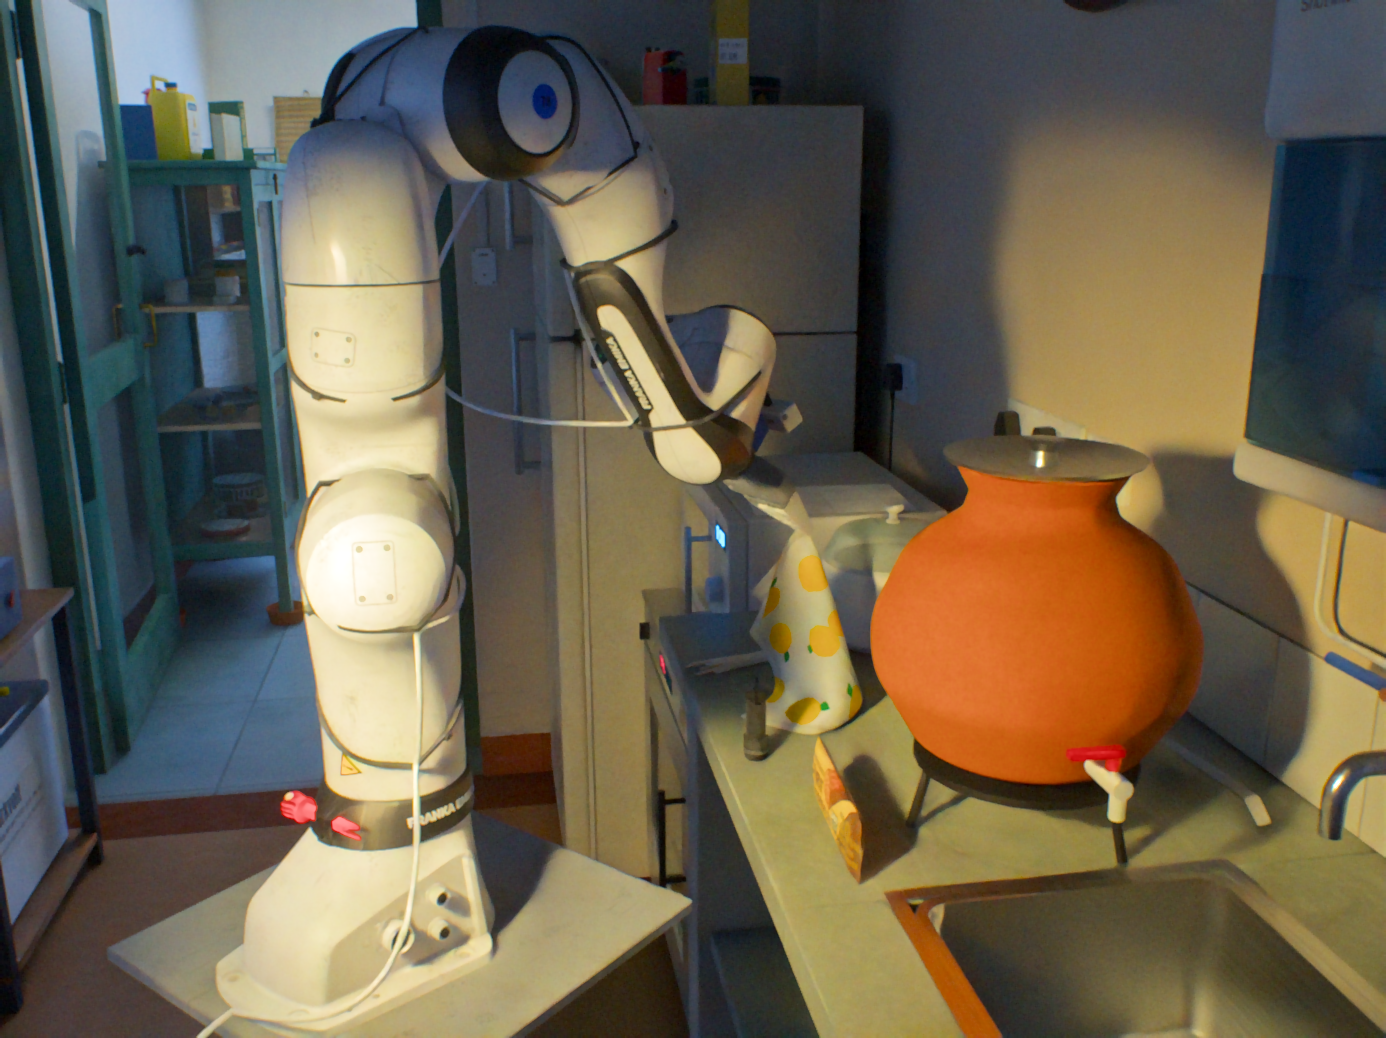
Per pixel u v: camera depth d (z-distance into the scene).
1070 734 1.044
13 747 2.477
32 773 2.569
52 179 2.963
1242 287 1.325
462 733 0.997
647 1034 2.230
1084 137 1.652
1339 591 1.196
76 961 2.452
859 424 2.530
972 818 1.222
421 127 0.881
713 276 2.367
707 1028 1.899
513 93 0.850
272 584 4.777
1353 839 1.178
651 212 1.041
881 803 1.253
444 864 0.974
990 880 1.113
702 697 1.515
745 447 1.153
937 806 1.246
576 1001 2.321
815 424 2.474
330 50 5.930
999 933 1.094
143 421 3.900
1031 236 1.825
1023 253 1.855
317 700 0.966
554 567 2.531
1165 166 1.462
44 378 2.968
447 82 0.853
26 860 2.516
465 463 3.181
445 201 3.013
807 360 2.438
